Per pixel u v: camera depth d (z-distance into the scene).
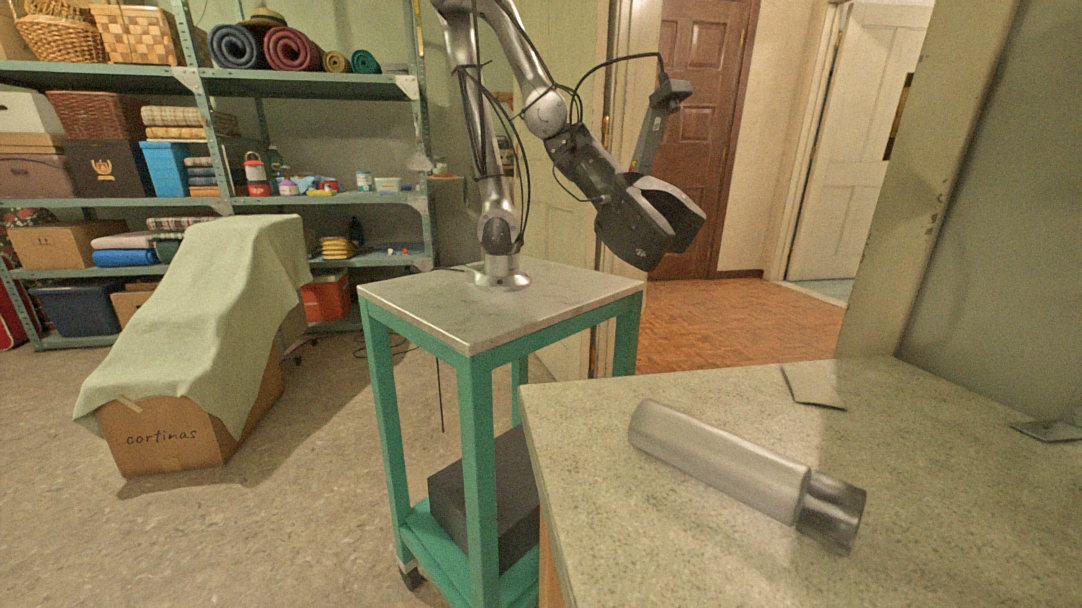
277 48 1.894
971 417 0.336
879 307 0.461
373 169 2.769
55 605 0.898
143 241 2.066
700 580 0.204
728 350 2.124
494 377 1.855
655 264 0.487
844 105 2.964
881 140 3.104
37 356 2.080
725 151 3.127
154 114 1.921
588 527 0.233
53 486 1.231
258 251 1.593
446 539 0.803
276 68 1.913
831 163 3.093
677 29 2.783
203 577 0.954
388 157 2.759
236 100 2.516
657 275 3.388
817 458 0.289
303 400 1.676
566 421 0.331
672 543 0.224
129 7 1.759
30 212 2.311
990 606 0.192
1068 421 0.327
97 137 1.903
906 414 0.340
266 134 2.446
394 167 2.786
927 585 0.202
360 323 2.360
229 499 1.177
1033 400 0.348
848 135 3.047
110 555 1.011
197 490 1.211
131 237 2.068
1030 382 0.350
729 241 3.390
